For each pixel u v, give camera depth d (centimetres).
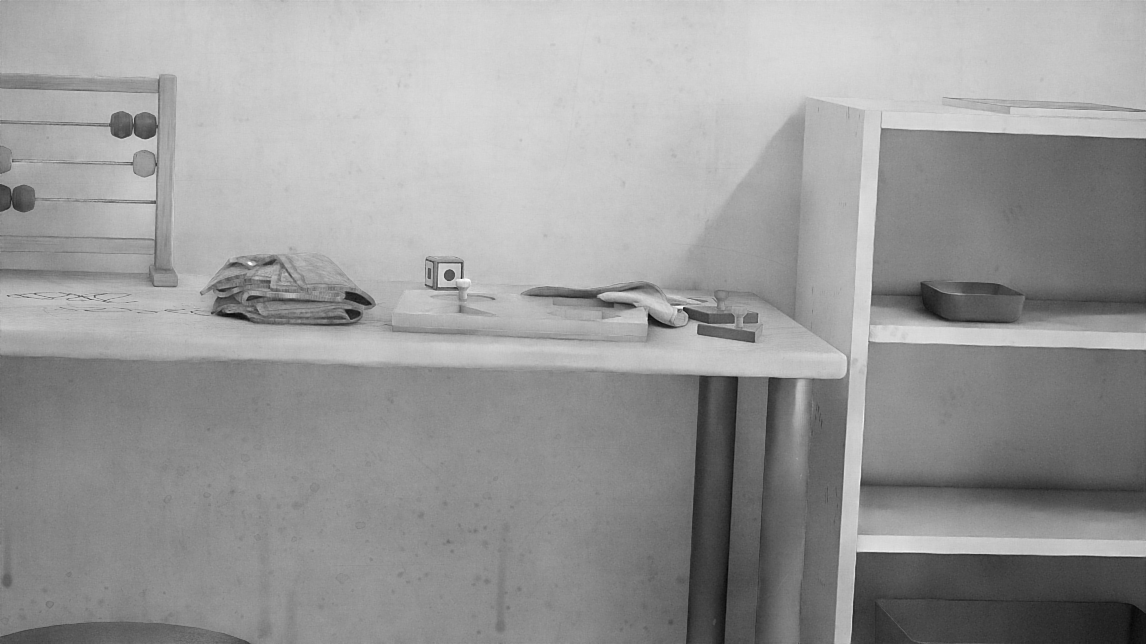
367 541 293.8
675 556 297.8
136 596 291.8
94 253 286.3
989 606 292.5
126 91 272.6
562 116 289.9
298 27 285.5
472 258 290.9
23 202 271.3
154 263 276.9
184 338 237.0
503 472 294.4
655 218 292.5
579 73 289.5
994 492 294.2
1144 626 288.9
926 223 292.2
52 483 289.1
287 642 294.3
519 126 289.5
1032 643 293.4
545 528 295.8
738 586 299.1
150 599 292.0
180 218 286.9
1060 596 299.6
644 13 289.4
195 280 279.8
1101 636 294.2
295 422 291.2
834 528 269.3
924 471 296.0
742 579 299.0
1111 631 294.3
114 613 291.8
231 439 290.6
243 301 249.0
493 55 288.2
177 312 252.6
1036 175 292.9
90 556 290.7
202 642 222.6
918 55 293.3
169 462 290.2
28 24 282.4
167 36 284.1
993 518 279.1
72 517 289.9
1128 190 294.2
